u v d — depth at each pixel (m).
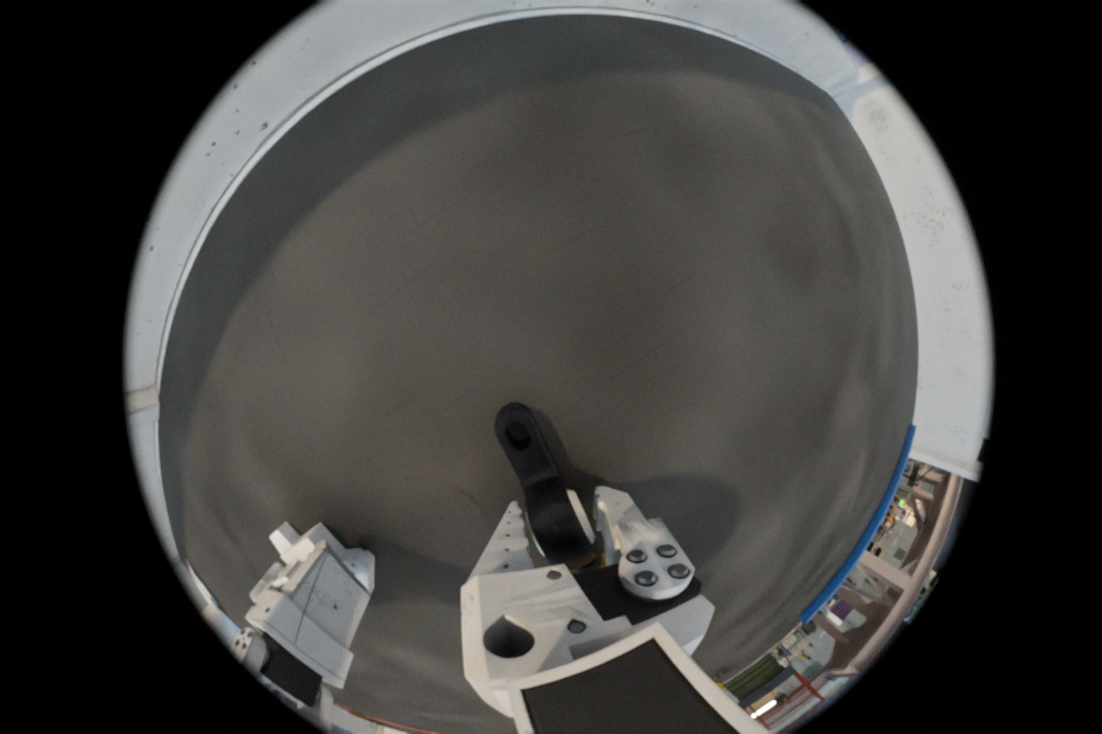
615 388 0.144
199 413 0.083
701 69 0.132
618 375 0.143
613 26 0.113
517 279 0.130
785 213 0.158
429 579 0.137
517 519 0.106
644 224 0.138
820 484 0.206
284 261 0.102
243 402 0.101
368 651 0.133
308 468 0.117
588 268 0.135
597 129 0.127
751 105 0.145
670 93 0.131
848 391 0.200
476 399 0.132
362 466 0.124
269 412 0.108
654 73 0.127
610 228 0.135
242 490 0.101
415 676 0.146
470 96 0.111
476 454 0.135
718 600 0.194
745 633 0.249
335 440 0.120
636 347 0.143
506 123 0.118
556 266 0.132
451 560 0.138
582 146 0.127
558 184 0.128
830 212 0.175
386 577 0.131
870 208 0.215
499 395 0.134
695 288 0.147
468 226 0.123
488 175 0.121
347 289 0.115
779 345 0.164
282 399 0.110
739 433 0.163
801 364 0.172
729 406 0.159
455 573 0.139
